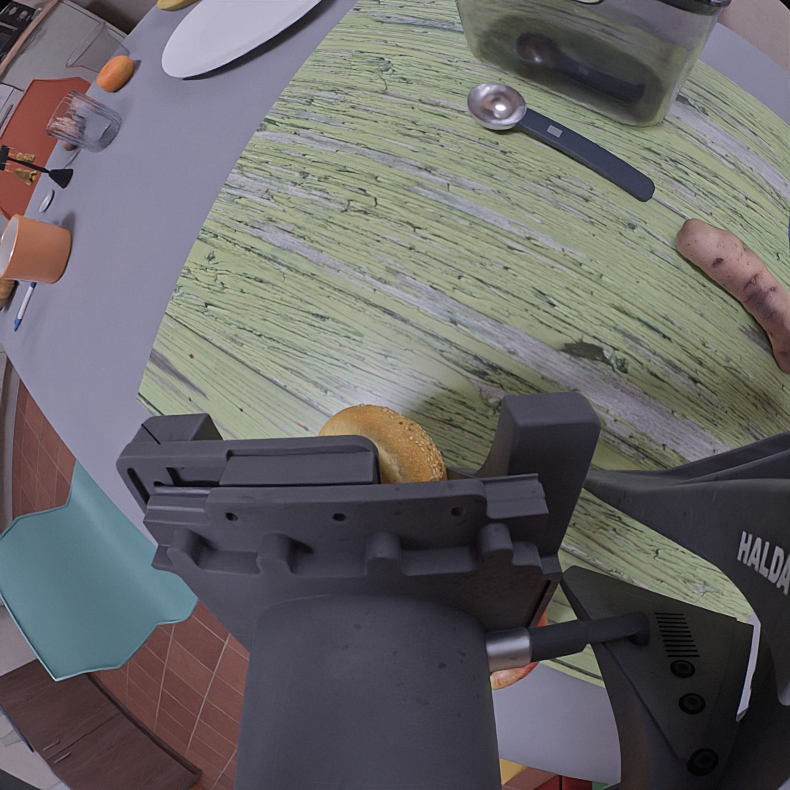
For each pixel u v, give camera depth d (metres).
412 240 0.267
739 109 0.183
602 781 0.241
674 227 0.219
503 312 0.254
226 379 0.310
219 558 0.074
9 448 1.659
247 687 0.067
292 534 0.072
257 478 0.073
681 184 0.213
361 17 0.266
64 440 0.390
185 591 0.692
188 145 0.321
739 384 0.212
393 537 0.070
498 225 0.252
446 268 0.262
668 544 0.230
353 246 0.278
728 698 0.052
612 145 0.225
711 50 0.179
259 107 0.298
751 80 0.171
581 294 0.241
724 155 0.197
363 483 0.072
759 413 0.207
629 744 0.056
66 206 0.387
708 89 0.190
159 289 0.331
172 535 0.074
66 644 0.496
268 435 0.302
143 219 0.338
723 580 0.216
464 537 0.073
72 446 0.384
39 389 0.407
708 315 0.217
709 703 0.053
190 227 0.320
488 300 0.256
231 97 0.307
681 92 0.200
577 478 0.091
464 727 0.056
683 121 0.205
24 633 0.439
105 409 0.360
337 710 0.055
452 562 0.072
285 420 0.297
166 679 1.401
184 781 1.290
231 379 0.308
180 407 0.325
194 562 0.070
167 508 0.074
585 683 0.249
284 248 0.292
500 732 0.269
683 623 0.088
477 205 0.254
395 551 0.068
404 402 0.274
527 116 0.223
